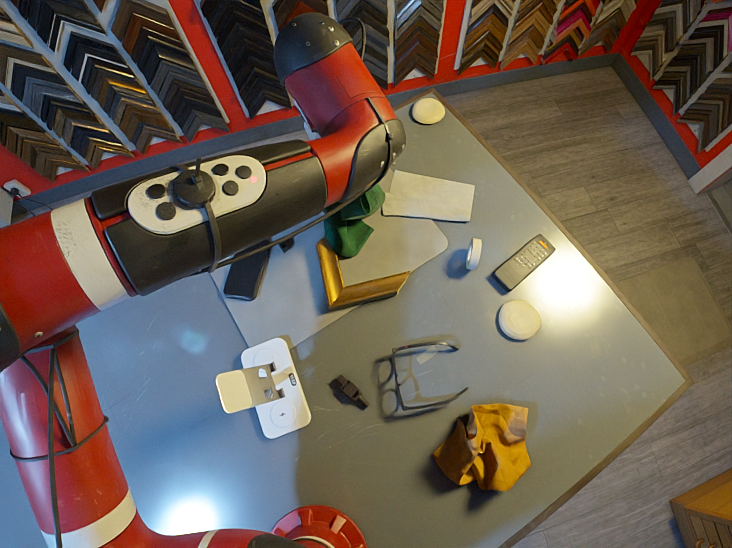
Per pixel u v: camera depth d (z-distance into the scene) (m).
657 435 1.546
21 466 0.357
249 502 0.747
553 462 0.763
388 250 0.929
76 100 1.486
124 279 0.273
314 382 0.830
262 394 0.703
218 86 1.710
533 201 0.975
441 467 0.753
